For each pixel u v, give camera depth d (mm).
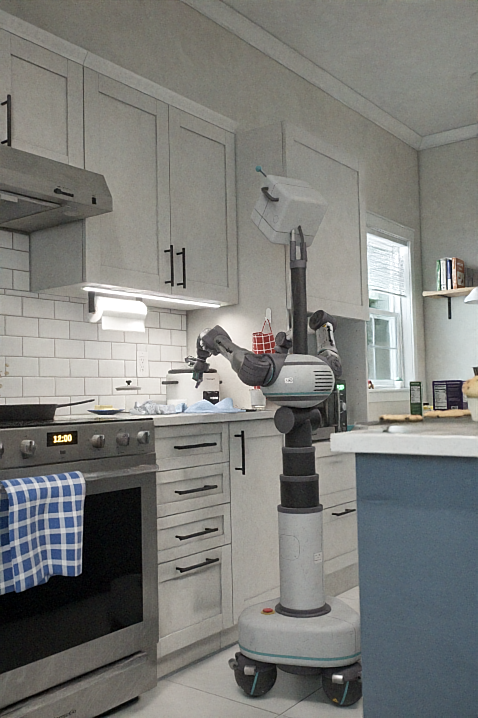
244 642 2303
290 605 2336
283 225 2399
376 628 1178
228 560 2702
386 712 1164
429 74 4681
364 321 3729
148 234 2855
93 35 3107
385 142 5424
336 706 2242
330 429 3446
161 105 2942
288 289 3137
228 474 2728
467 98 5082
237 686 2412
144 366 3237
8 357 2678
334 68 4564
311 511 2341
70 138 2550
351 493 3487
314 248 3334
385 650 1168
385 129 5417
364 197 3751
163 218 2918
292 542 2339
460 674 1092
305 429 2385
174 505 2480
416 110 5279
